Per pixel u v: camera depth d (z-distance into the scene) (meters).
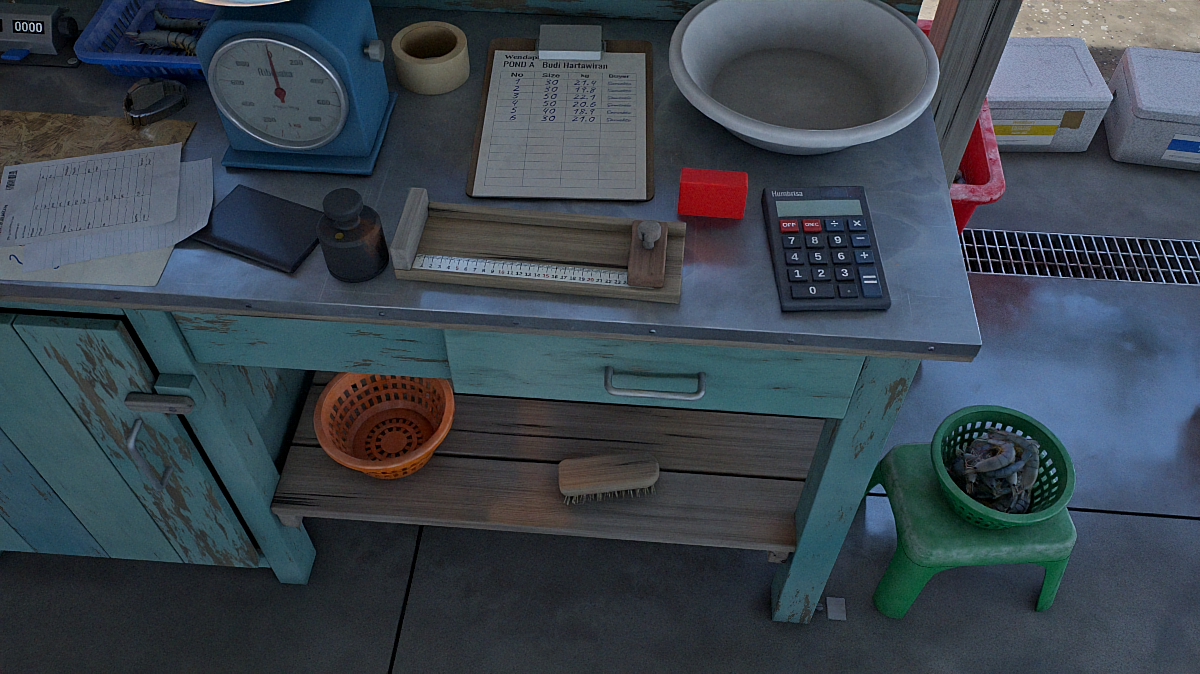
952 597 1.725
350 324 1.162
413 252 1.083
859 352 1.063
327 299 1.075
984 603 1.718
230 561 1.633
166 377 1.250
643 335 1.069
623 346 1.117
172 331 1.186
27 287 1.092
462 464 1.582
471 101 1.297
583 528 1.509
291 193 1.183
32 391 1.274
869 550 1.782
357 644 1.670
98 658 1.656
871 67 1.314
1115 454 1.914
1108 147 2.495
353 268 1.070
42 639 1.678
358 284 1.089
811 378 1.135
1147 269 2.227
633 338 1.076
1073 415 1.972
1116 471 1.889
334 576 1.749
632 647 1.667
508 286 1.080
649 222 1.052
